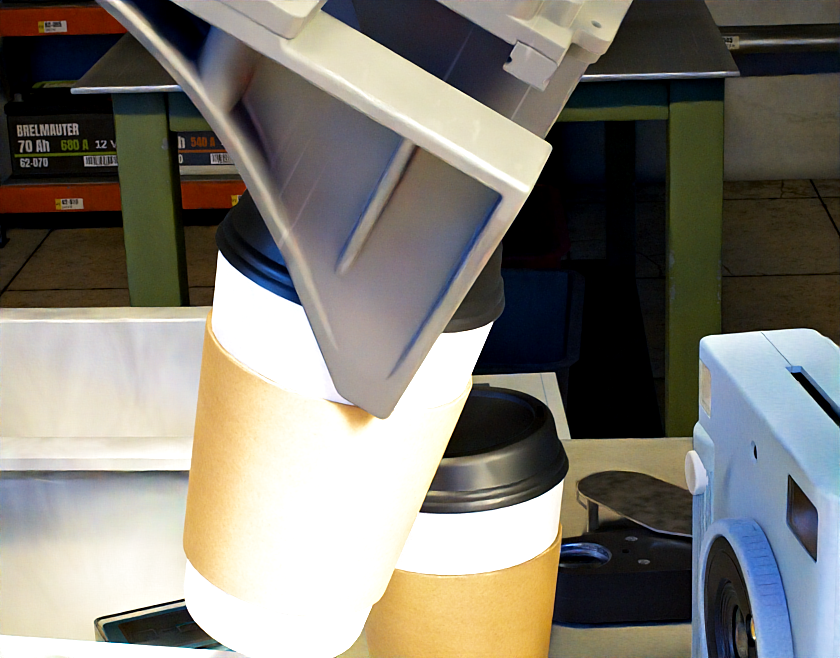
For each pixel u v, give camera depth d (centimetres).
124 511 65.9
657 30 197.7
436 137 36.7
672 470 81.2
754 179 490.6
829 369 57.5
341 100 36.8
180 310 77.2
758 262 427.1
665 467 81.5
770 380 56.8
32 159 459.3
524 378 233.0
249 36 36.6
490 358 292.9
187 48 38.2
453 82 46.3
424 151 38.8
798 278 415.6
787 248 436.0
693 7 209.0
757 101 484.4
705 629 58.9
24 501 66.1
